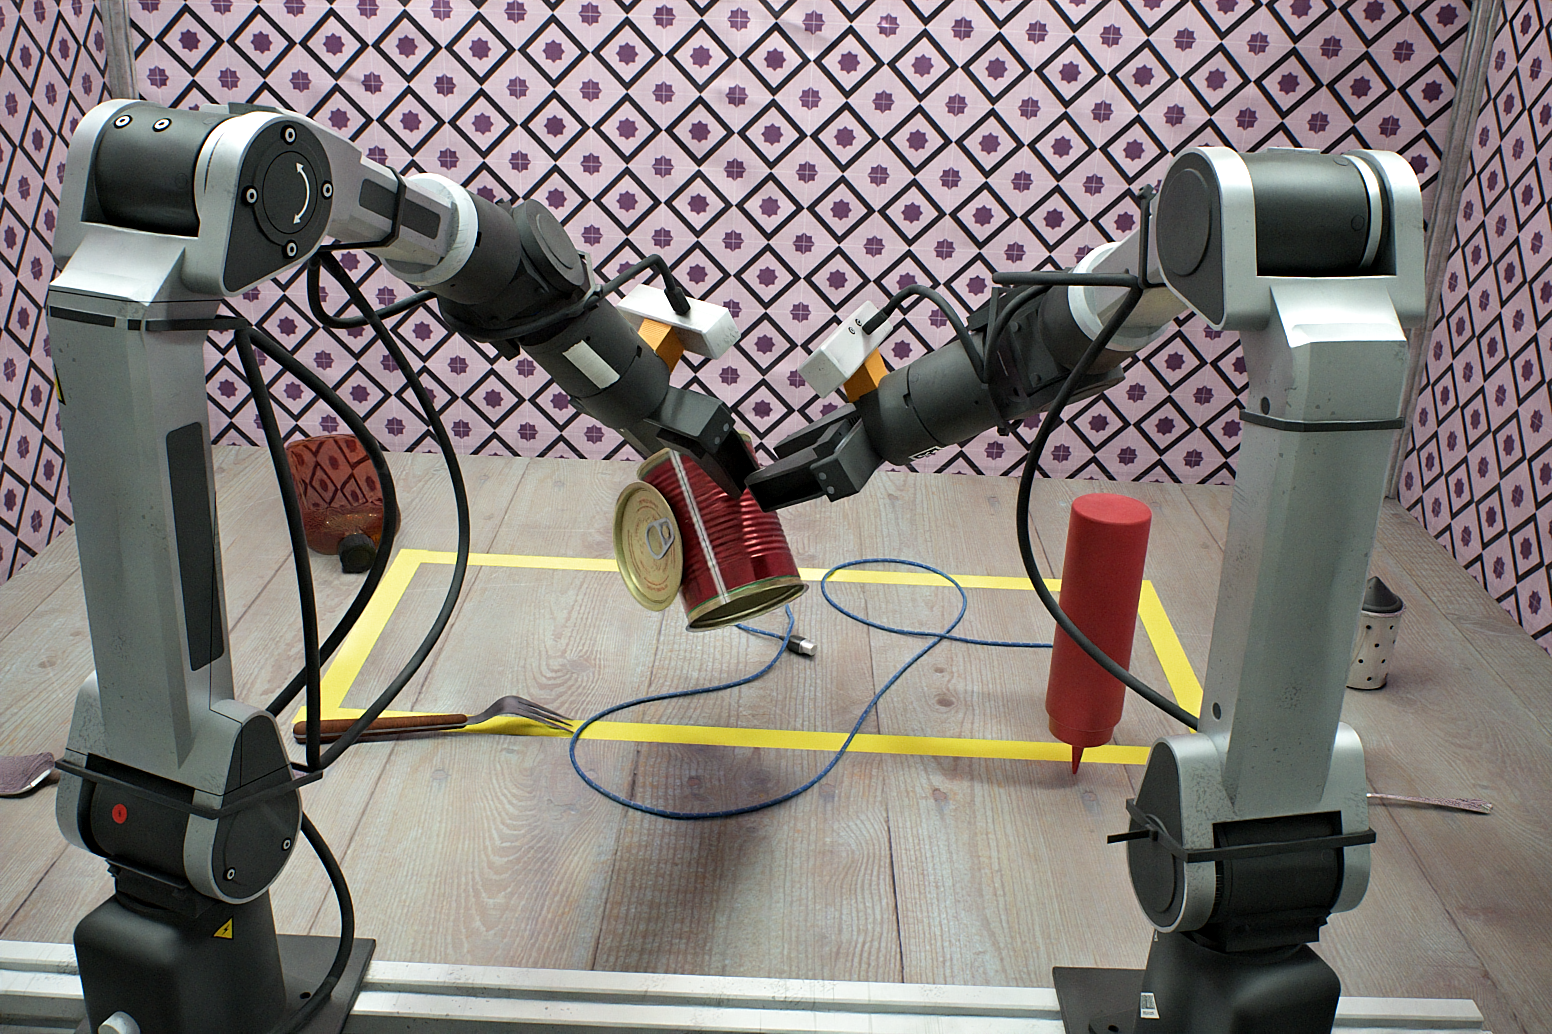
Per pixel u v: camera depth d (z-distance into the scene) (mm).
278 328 1500
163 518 579
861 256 1461
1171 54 1377
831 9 1366
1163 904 638
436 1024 723
